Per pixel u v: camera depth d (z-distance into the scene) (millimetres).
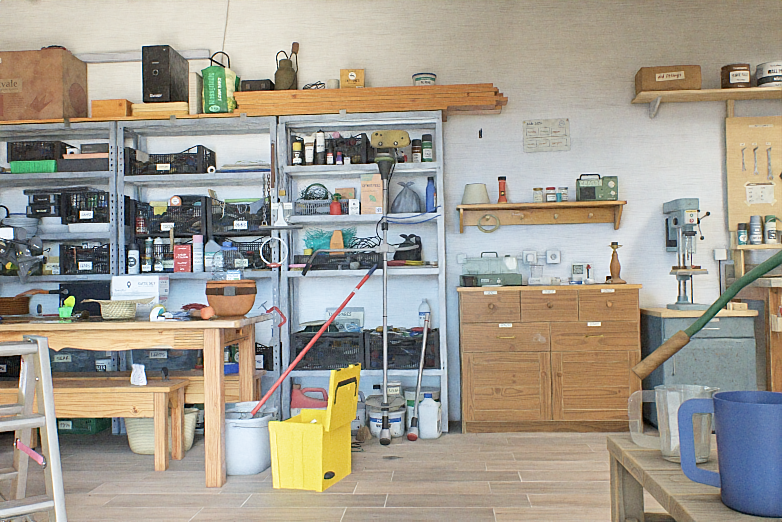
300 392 4621
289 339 5088
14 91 4856
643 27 5000
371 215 4692
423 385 5043
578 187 4843
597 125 5005
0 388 3891
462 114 4922
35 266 3887
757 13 4953
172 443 4066
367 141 4971
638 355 4511
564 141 5012
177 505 3238
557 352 4543
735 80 4753
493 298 4576
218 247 4761
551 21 5041
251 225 4823
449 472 3698
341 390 3501
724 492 986
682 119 4970
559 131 5019
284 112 4735
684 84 4749
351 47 5127
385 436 4295
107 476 3745
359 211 4740
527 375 4559
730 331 4361
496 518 2984
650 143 4980
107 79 5235
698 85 4740
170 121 4776
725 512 965
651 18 4998
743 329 4356
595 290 4537
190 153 4796
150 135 5181
